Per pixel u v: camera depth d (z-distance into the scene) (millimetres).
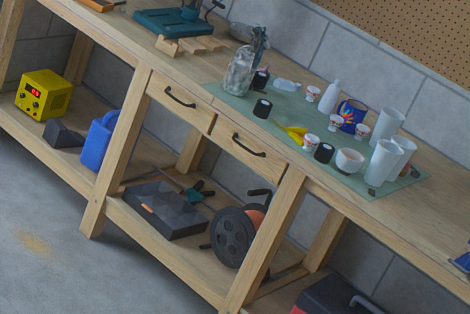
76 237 3801
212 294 3388
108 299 3498
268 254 3165
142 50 3336
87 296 3480
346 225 3565
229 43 3627
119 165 3640
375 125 3307
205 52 3444
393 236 2712
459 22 3100
